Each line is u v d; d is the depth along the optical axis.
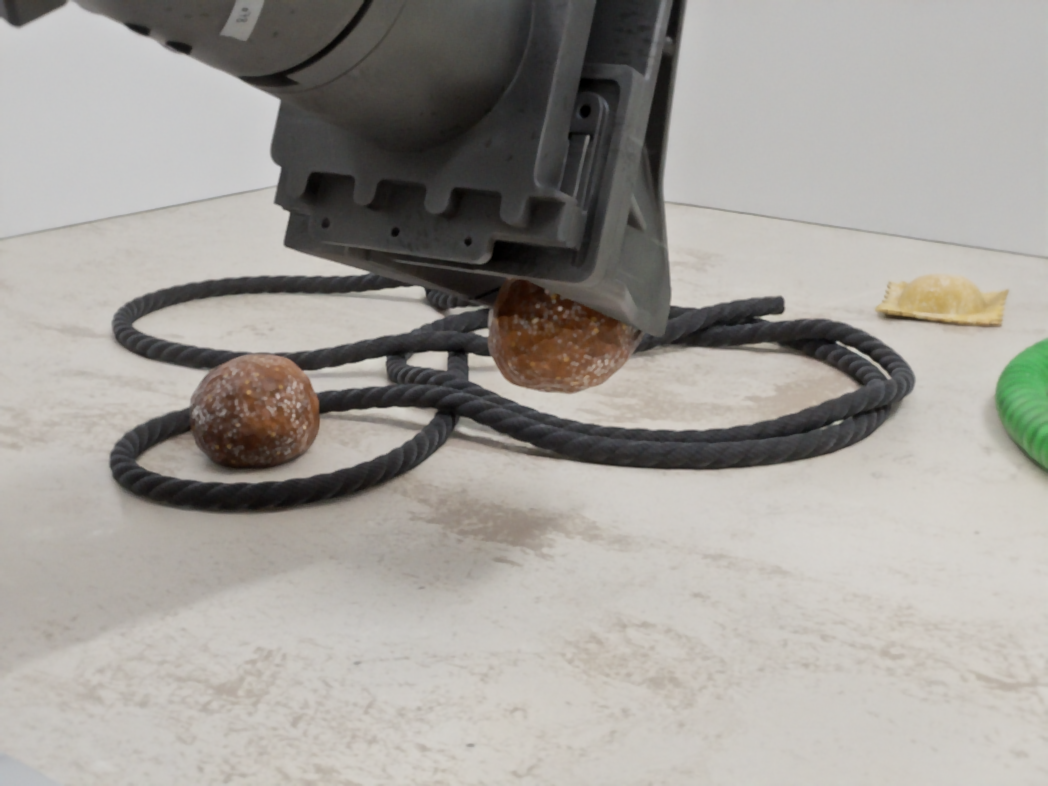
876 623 0.448
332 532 0.512
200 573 0.484
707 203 0.950
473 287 0.485
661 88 0.435
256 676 0.424
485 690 0.416
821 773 0.377
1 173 0.890
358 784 0.375
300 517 0.523
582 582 0.475
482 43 0.382
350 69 0.362
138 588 0.475
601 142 0.405
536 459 0.570
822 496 0.535
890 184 0.874
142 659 0.434
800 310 0.744
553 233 0.391
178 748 0.391
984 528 0.508
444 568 0.485
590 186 0.404
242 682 0.421
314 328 0.726
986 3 0.820
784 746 0.388
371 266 0.454
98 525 0.519
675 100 0.948
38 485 0.552
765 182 0.922
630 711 0.405
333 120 0.388
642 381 0.650
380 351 0.652
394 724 0.400
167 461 0.572
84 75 0.916
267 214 0.950
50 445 0.589
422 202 0.410
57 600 0.468
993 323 0.715
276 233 0.904
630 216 0.434
